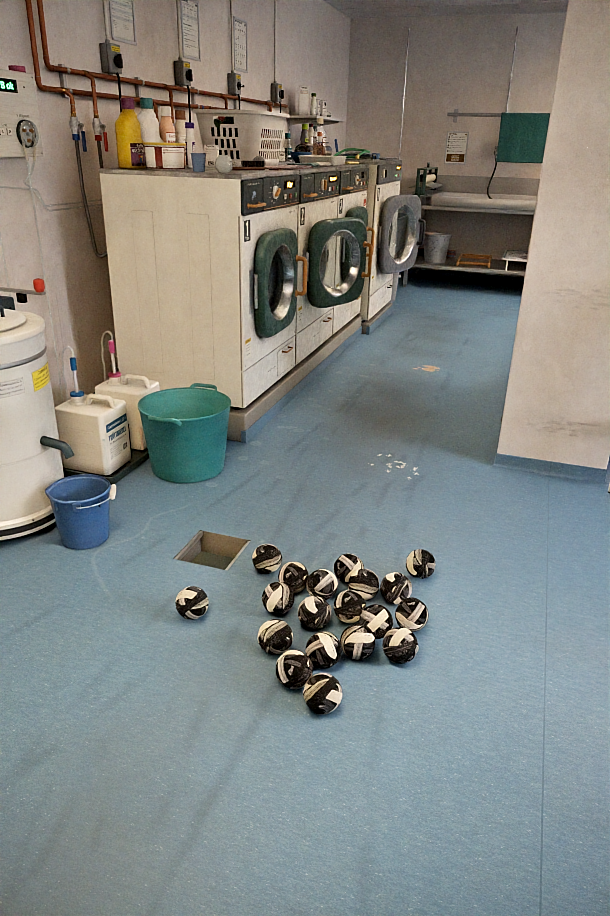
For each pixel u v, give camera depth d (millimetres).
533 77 6380
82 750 1561
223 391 3123
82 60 3093
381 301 5336
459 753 1580
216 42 4229
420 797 1471
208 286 2937
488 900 1273
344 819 1418
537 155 6339
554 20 6158
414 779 1512
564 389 2790
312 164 3622
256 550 2192
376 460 3036
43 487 2342
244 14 4526
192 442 2691
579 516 2617
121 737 1598
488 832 1399
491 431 3381
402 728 1643
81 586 2131
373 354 4571
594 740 1625
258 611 2039
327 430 3340
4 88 2533
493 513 2622
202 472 2783
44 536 2391
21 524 2308
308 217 3556
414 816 1428
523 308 2716
